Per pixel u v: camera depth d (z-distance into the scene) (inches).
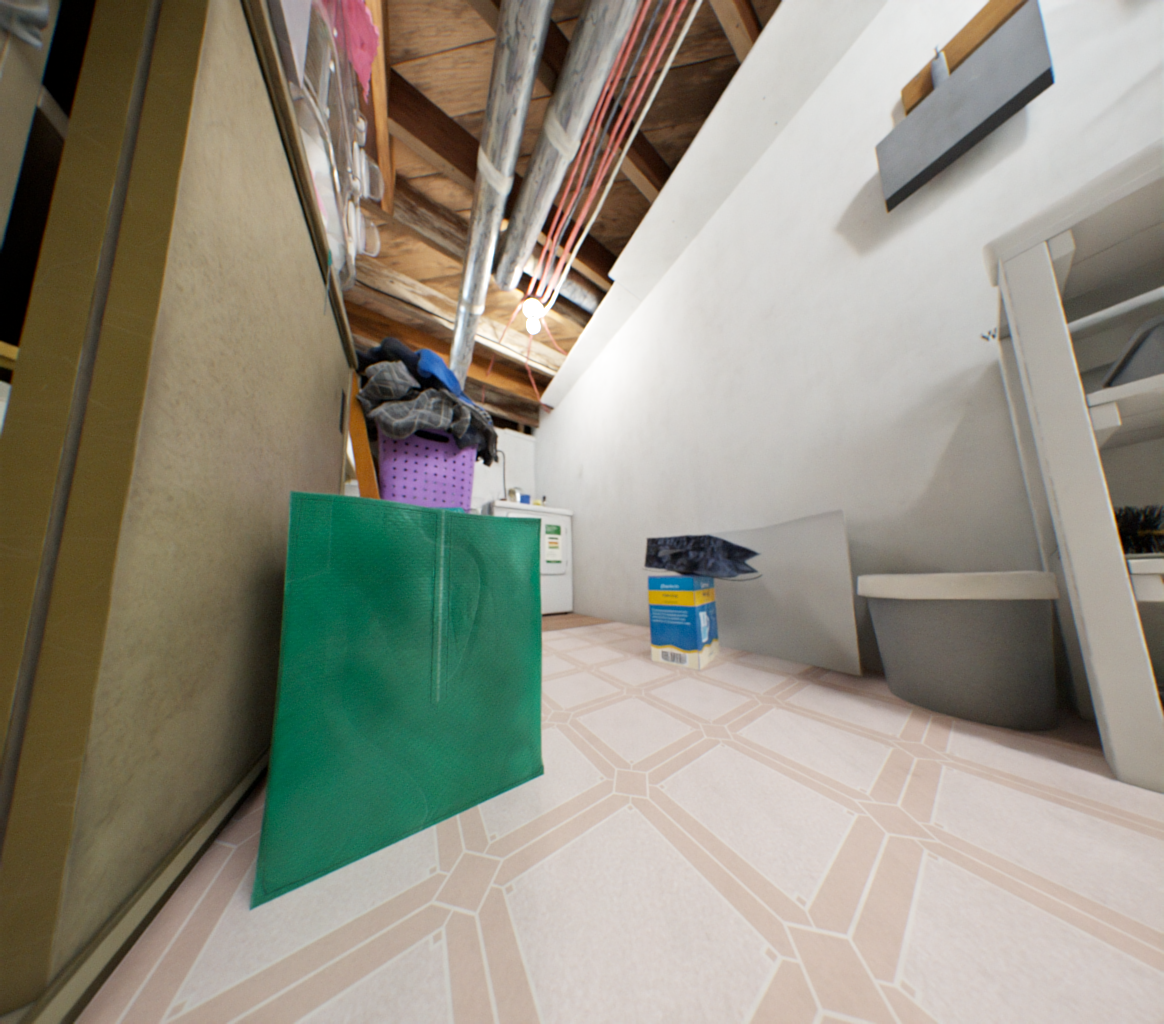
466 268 54.65
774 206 42.02
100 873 6.60
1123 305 20.76
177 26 8.17
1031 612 19.13
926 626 21.89
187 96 8.13
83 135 7.03
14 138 6.73
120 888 7.09
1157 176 14.02
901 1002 7.16
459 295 60.21
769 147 42.96
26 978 5.55
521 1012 7.15
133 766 7.29
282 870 9.97
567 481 96.80
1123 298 20.23
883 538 30.96
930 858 10.71
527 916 9.19
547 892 9.88
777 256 41.40
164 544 7.92
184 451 8.46
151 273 7.40
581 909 9.34
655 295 63.09
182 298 8.16
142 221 7.41
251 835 12.43
